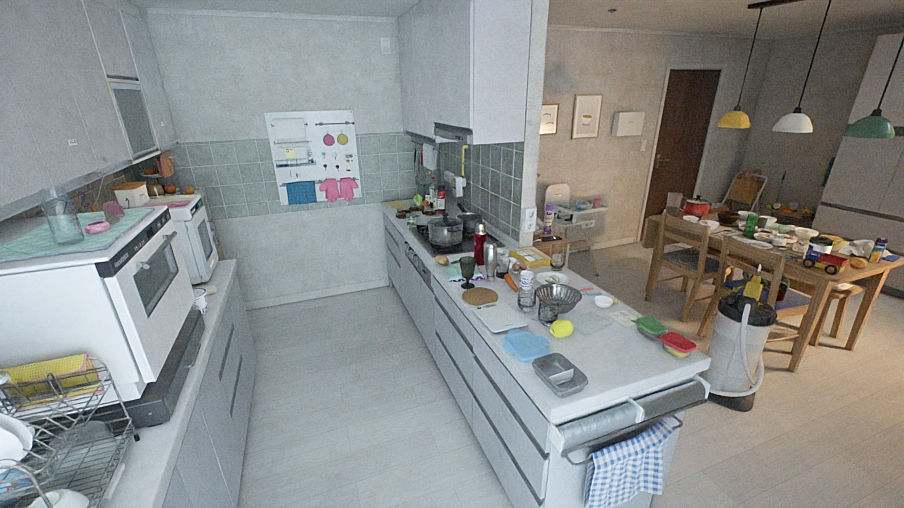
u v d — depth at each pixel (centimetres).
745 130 493.7
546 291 185.9
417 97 291.2
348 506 182.4
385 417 232.6
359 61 314.2
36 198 130.6
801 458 201.6
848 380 254.7
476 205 302.7
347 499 185.6
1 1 125.6
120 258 105.6
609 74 397.6
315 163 325.9
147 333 114.6
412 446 213.1
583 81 390.2
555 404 124.1
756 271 231.4
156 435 115.1
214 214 316.4
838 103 411.3
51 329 100.7
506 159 247.5
